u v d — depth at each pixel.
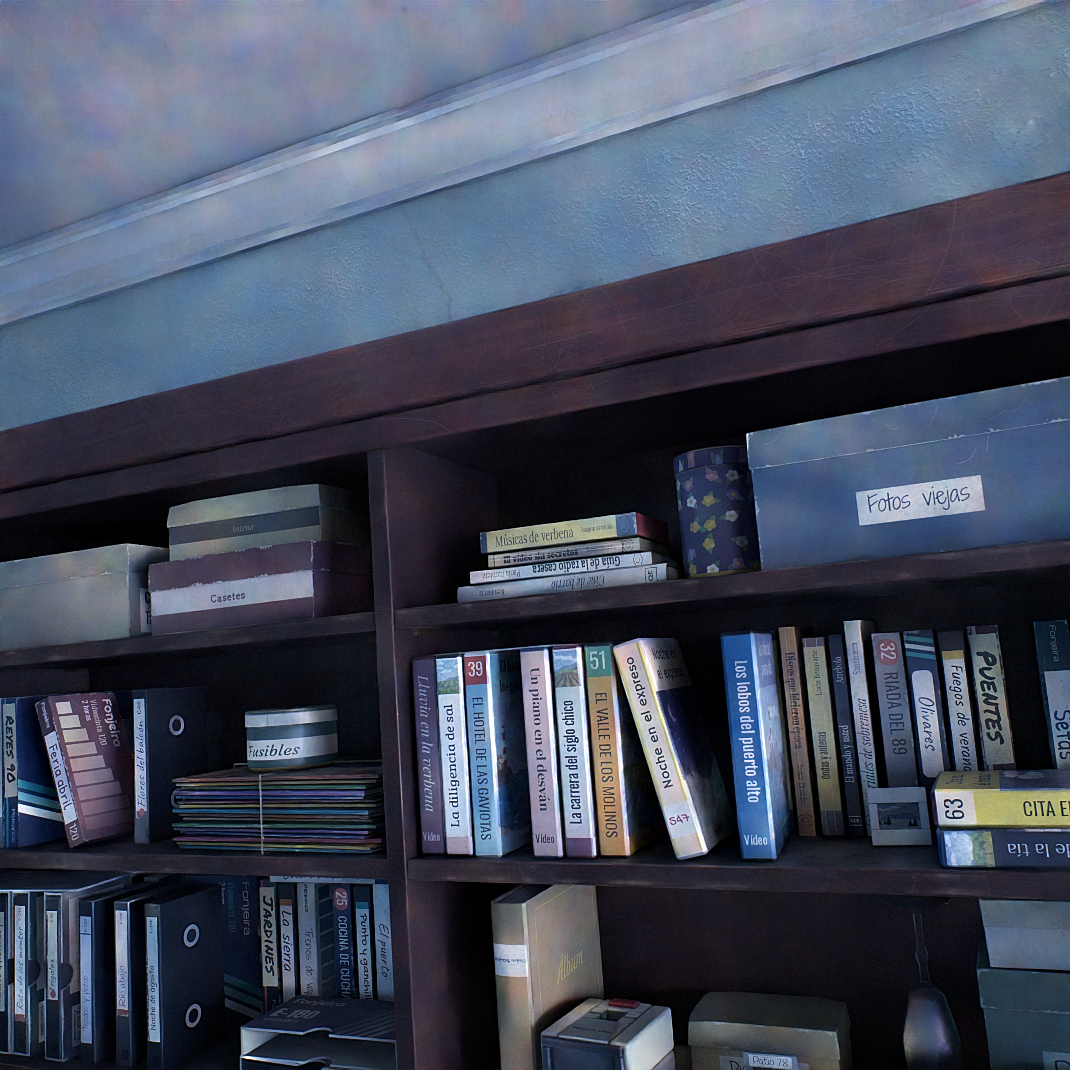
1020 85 1.050
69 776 1.211
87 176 1.410
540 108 1.259
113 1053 1.186
